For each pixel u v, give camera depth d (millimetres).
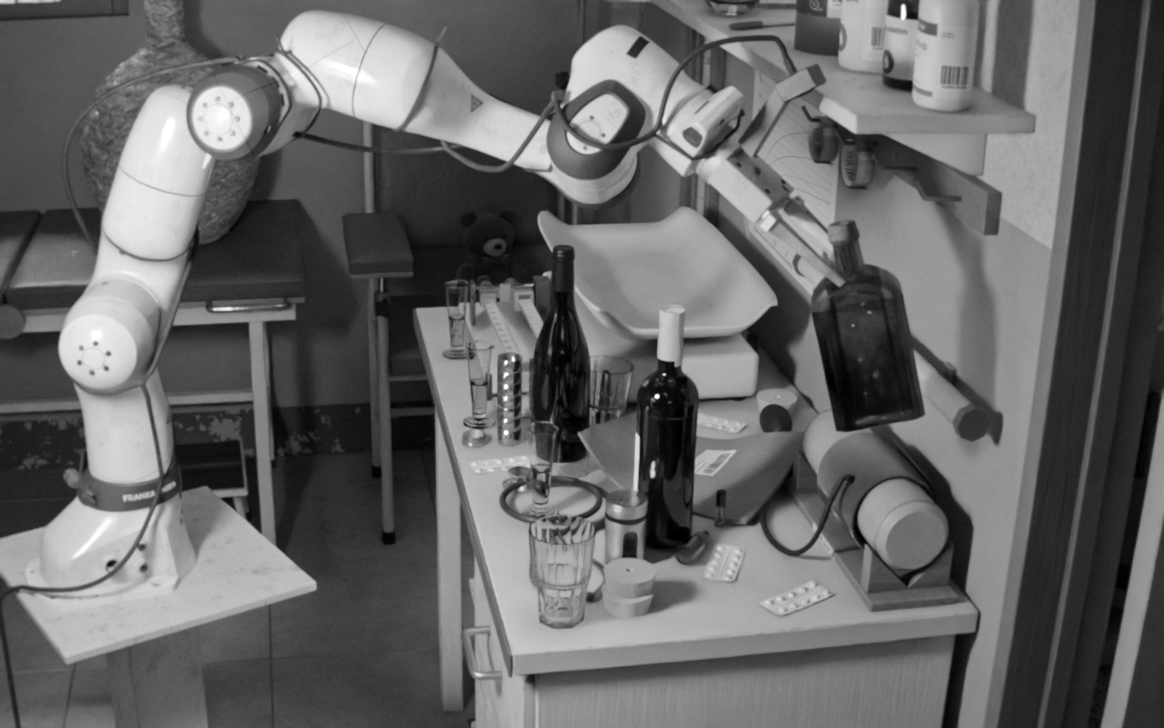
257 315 3267
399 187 3706
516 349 2353
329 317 3963
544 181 3770
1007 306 1709
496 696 1995
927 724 1867
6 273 3224
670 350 1862
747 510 2016
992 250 1739
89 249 3383
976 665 1827
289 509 3788
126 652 1988
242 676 3089
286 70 1711
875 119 1580
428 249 3948
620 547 1870
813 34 1896
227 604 1918
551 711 1755
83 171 3707
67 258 3320
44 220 3592
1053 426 1632
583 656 1722
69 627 1850
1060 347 1599
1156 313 1607
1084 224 1553
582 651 1719
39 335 3831
